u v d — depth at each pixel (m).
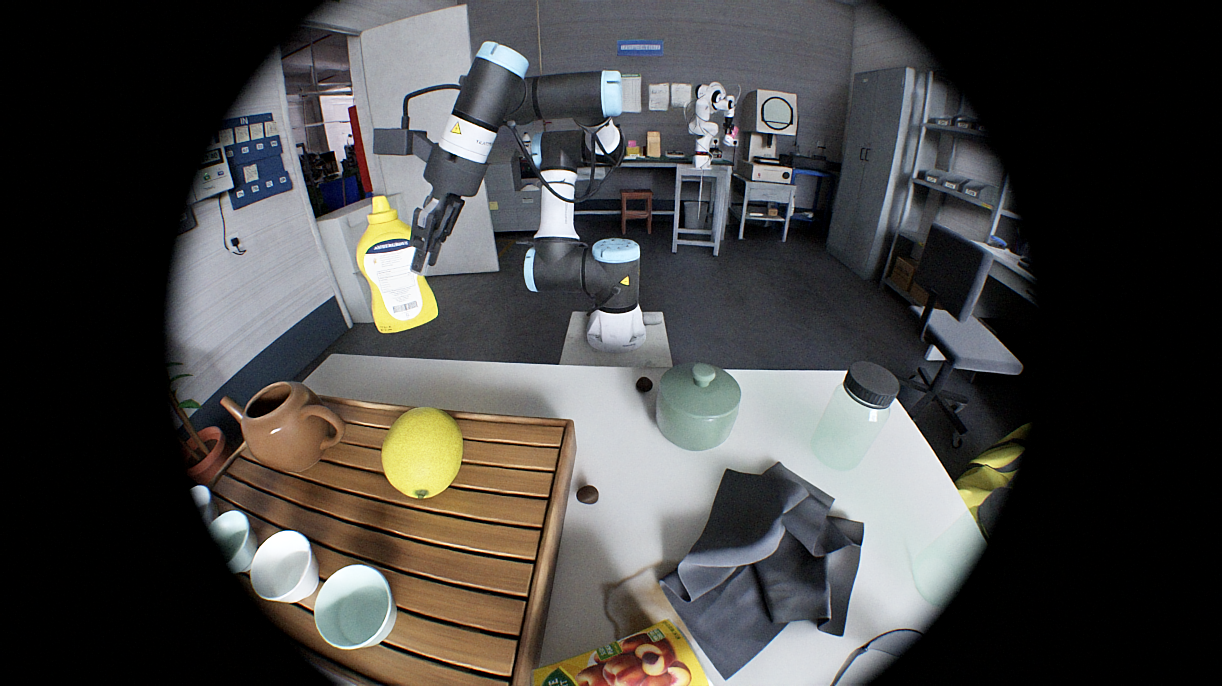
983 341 1.010
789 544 0.283
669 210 4.051
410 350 1.895
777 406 0.445
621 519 0.323
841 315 2.109
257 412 0.298
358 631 0.178
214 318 1.146
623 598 0.257
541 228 0.643
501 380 0.511
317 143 9.336
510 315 2.206
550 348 1.879
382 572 0.227
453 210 0.416
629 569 0.279
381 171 2.379
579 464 0.382
